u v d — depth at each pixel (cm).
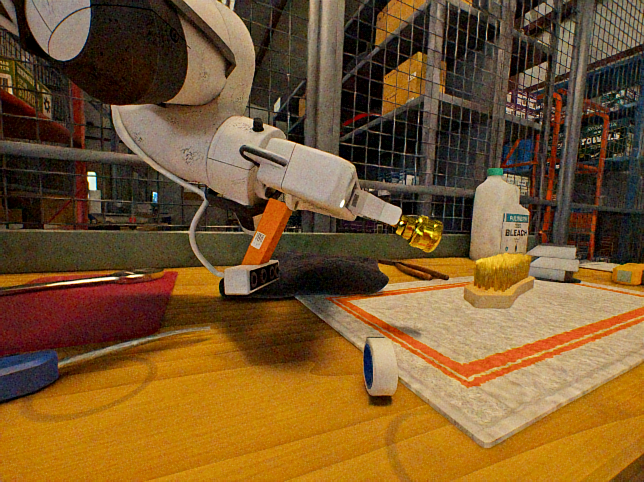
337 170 18.7
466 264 80.9
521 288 46.5
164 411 17.0
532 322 33.9
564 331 31.4
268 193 31.2
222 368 21.9
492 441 15.2
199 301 38.0
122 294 38.6
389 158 178.9
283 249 69.7
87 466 13.2
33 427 15.3
